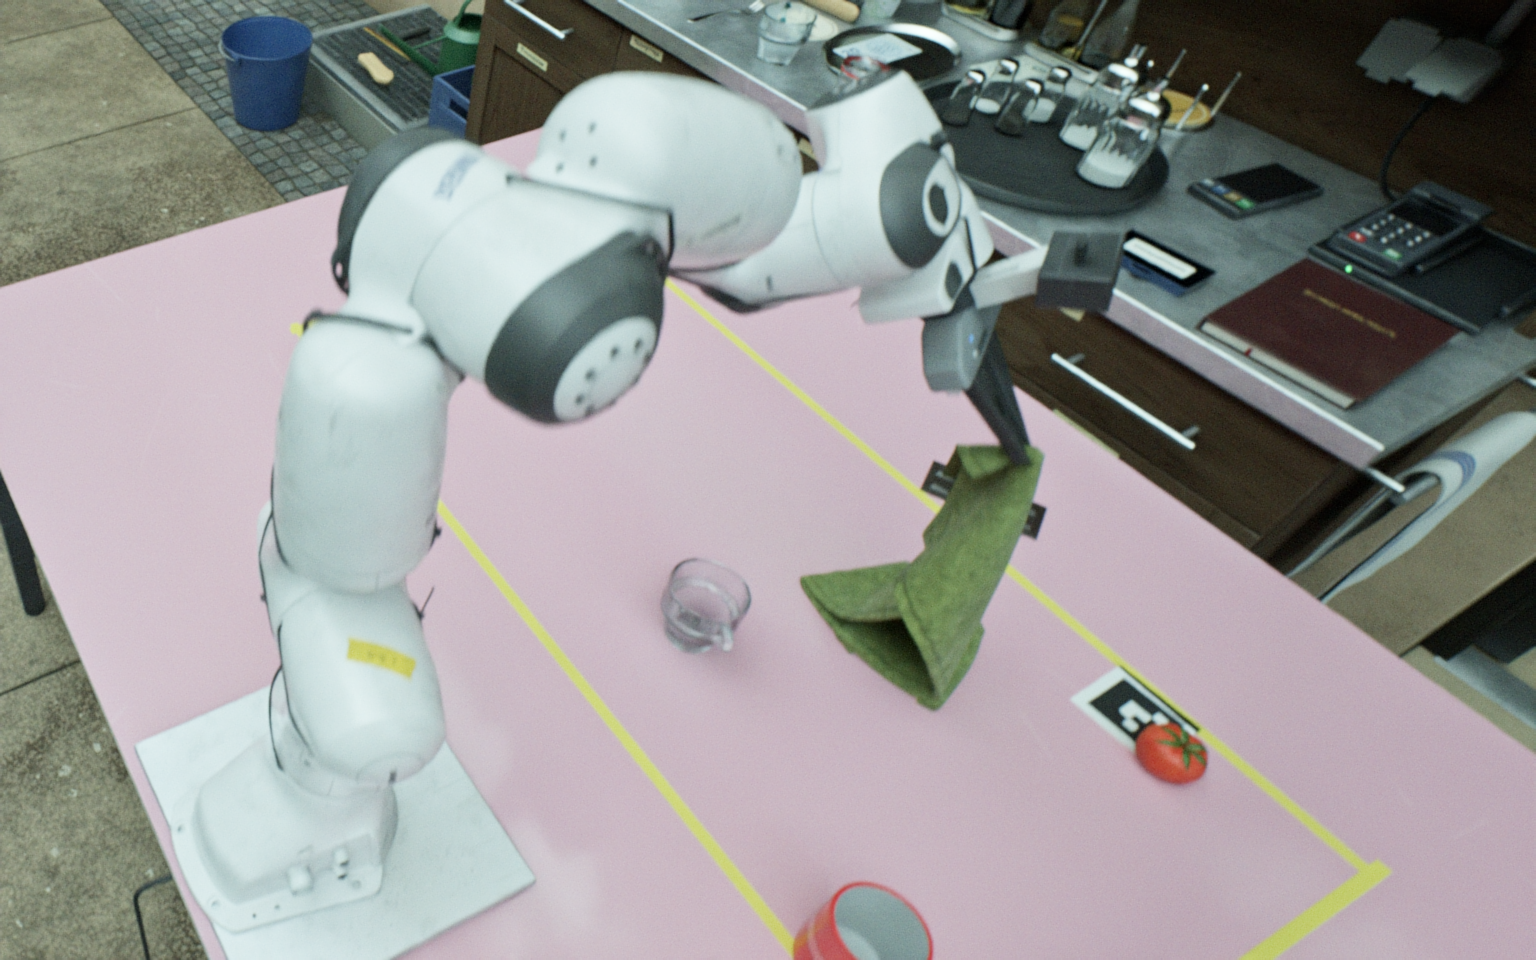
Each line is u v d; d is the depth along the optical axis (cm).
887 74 84.7
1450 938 99.1
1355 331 135.6
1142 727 114.0
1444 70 144.4
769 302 87.7
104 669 121.4
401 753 74.4
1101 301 82.7
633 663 120.6
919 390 149.4
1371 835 105.7
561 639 122.9
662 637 122.8
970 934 100.1
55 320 163.3
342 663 76.3
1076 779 110.3
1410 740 112.5
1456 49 144.5
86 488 140.0
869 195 79.6
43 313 164.5
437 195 61.9
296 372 63.9
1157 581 126.8
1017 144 169.2
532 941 100.5
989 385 93.4
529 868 103.9
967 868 104.3
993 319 93.8
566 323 55.5
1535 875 102.8
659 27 200.8
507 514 135.7
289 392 65.0
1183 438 141.9
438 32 357.5
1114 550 130.0
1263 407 134.2
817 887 103.3
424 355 62.9
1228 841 105.6
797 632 122.9
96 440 145.9
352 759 74.6
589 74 224.5
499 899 101.9
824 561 129.7
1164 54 179.6
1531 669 203.9
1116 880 103.2
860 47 191.6
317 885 102.1
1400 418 128.0
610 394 58.3
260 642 123.4
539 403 57.9
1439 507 140.6
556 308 55.8
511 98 251.3
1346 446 127.9
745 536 132.5
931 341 91.3
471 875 103.4
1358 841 105.3
